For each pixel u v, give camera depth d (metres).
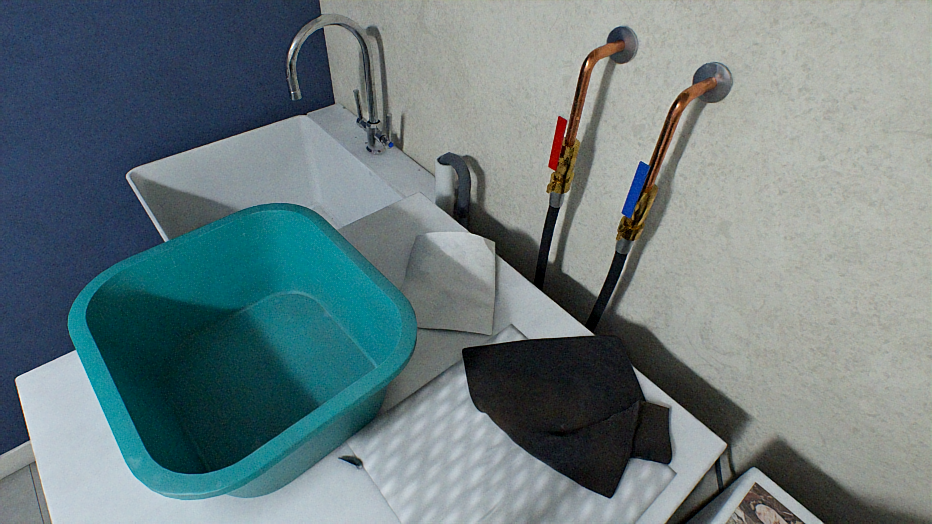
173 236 1.349
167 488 0.439
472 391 0.678
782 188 0.612
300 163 1.494
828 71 0.523
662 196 0.752
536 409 0.666
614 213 0.842
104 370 0.518
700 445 0.648
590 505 0.587
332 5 1.265
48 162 1.115
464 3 0.896
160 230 1.054
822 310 0.641
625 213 0.684
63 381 0.668
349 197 1.416
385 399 0.672
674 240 0.771
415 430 0.635
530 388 0.688
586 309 1.016
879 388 0.629
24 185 1.110
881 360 0.612
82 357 0.527
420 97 1.141
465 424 0.651
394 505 0.575
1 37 0.948
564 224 0.952
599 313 0.862
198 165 1.296
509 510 0.579
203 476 0.448
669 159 0.715
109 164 1.199
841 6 0.492
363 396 0.514
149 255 0.636
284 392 0.668
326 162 1.442
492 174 1.059
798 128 0.569
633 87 0.708
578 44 0.748
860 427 0.671
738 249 0.694
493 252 0.856
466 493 0.590
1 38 0.949
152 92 1.172
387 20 1.106
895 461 0.655
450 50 0.984
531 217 1.021
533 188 0.976
